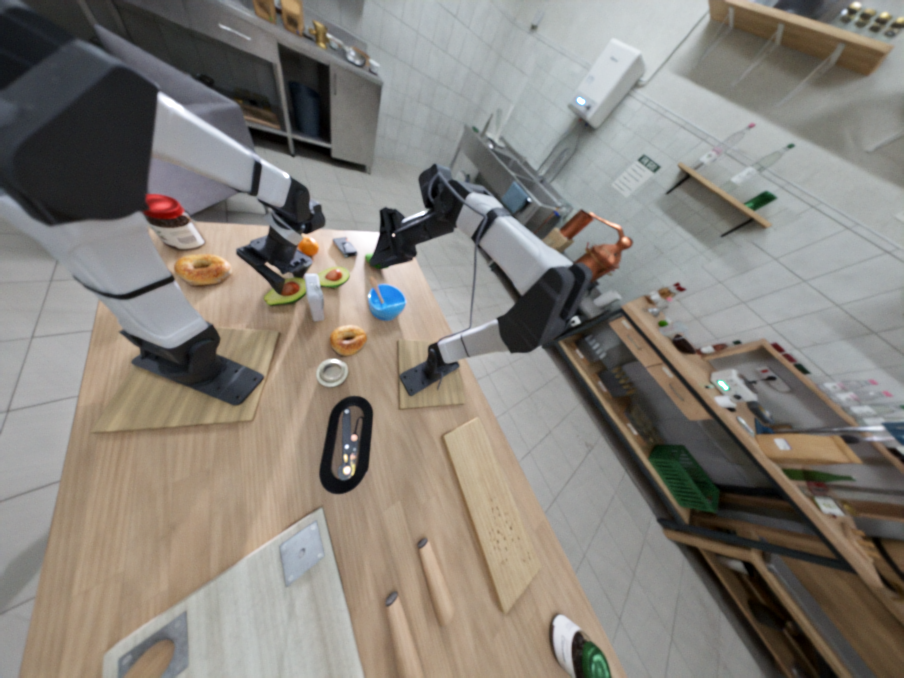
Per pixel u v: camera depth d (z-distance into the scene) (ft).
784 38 3.892
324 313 1.874
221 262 1.642
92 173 0.495
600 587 4.155
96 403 1.097
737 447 5.418
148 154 0.563
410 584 1.224
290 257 1.514
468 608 1.271
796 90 3.992
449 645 1.164
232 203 5.276
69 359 2.889
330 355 1.708
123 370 1.197
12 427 2.449
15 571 2.057
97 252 0.600
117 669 0.768
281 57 6.466
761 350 4.785
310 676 0.916
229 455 1.195
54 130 0.428
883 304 3.738
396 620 1.079
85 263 0.605
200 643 0.855
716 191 4.670
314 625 0.987
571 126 7.047
